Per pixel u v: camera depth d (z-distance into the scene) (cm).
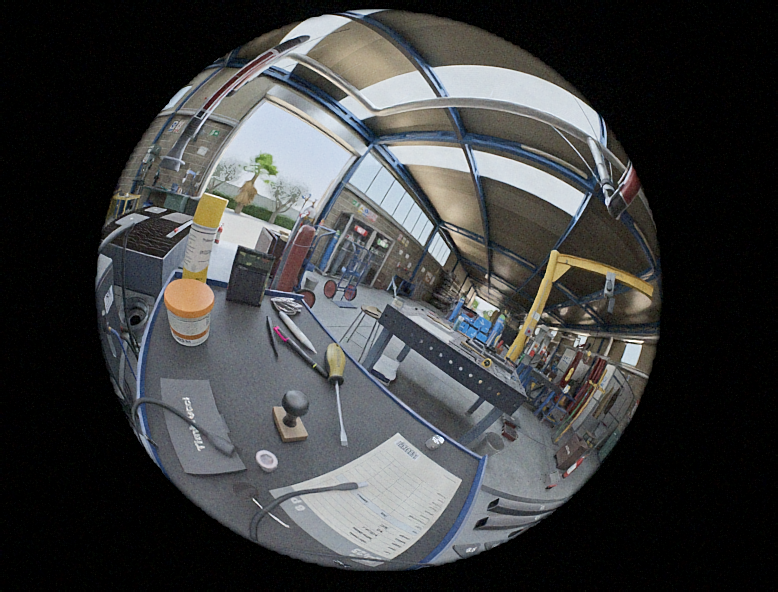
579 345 454.9
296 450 11.2
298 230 194.9
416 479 11.6
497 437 96.3
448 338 142.1
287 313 38.8
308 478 8.2
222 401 10.6
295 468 8.7
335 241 496.6
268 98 132.1
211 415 7.2
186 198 144.3
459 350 121.9
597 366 124.1
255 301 32.5
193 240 15.7
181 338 10.9
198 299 14.1
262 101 129.7
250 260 28.5
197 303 13.5
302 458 10.5
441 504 6.7
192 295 13.6
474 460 15.5
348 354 36.1
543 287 233.8
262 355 22.4
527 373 221.2
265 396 16.0
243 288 29.4
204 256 19.0
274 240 220.6
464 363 112.0
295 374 23.3
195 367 10.9
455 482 10.8
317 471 9.6
